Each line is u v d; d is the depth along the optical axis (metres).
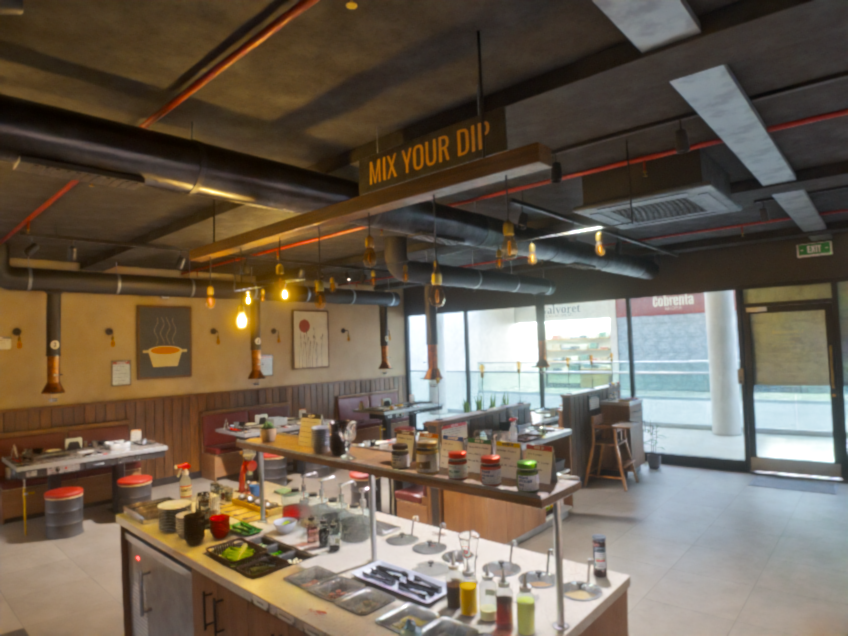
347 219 2.497
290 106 2.585
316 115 2.702
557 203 4.642
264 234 2.862
